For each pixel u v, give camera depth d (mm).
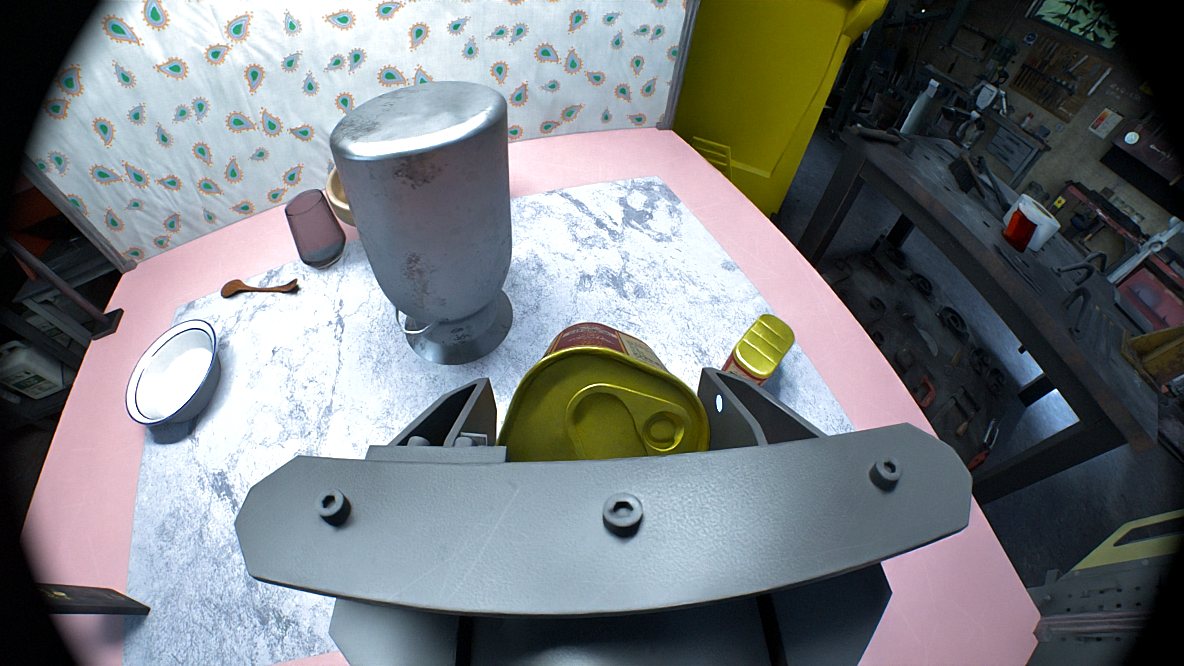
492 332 517
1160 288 1582
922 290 1521
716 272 645
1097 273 863
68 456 315
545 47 674
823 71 1127
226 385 432
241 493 358
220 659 249
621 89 821
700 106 1412
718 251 677
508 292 576
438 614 62
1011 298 699
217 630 264
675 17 700
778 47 1117
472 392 108
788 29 1050
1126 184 2158
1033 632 321
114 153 389
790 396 524
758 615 60
